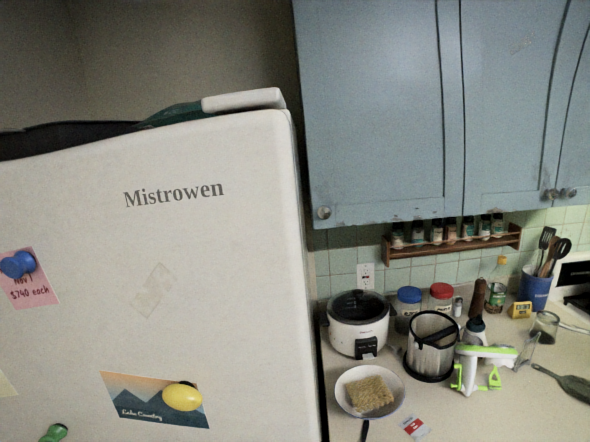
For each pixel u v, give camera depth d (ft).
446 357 2.433
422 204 2.266
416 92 2.019
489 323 3.148
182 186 0.787
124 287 0.894
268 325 0.924
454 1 1.762
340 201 2.297
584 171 2.157
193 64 2.877
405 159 2.183
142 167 0.770
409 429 2.055
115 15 2.677
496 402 2.137
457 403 2.214
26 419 1.152
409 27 1.861
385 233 3.447
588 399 2.028
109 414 1.122
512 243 3.327
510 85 1.959
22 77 2.142
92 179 0.780
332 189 2.242
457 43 1.858
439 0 1.765
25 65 2.174
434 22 1.839
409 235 3.450
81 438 1.191
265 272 0.864
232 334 0.939
